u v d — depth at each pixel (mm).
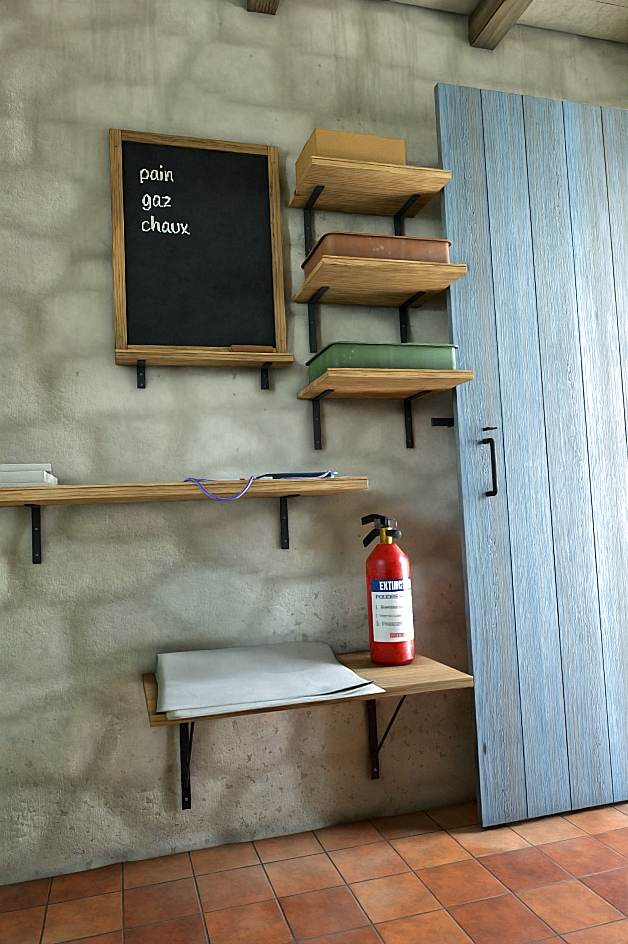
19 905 1513
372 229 1997
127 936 1379
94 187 1790
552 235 1952
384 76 2047
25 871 1618
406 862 1621
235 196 1873
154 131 1845
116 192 1777
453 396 1846
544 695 1830
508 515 1844
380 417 1958
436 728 1934
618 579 1923
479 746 1767
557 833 1733
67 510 1713
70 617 1694
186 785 1711
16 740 1629
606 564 1916
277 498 1862
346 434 1930
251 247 1874
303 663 1665
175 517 1786
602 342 1970
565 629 1863
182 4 1888
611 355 1975
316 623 1861
